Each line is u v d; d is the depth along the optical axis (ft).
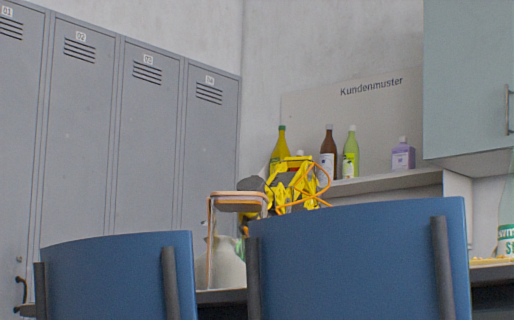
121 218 13.760
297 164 10.174
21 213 12.758
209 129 14.960
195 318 7.212
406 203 6.231
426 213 6.180
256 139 17.575
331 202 16.465
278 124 17.360
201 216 14.682
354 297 6.353
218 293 7.336
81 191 13.386
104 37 13.897
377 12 16.590
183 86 14.725
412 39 16.133
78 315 7.692
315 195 9.406
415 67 15.984
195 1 17.515
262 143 17.488
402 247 6.224
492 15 14.072
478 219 14.992
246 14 18.156
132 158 13.990
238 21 18.129
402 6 16.337
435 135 14.284
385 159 16.025
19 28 13.023
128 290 7.415
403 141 15.450
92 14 16.066
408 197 15.683
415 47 16.079
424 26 14.667
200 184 14.735
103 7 16.221
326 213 6.486
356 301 6.345
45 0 15.513
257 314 6.769
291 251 6.646
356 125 16.433
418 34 16.085
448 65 14.343
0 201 12.580
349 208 6.399
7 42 12.886
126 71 14.082
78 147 13.430
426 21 14.661
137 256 7.392
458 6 14.401
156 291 7.310
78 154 13.418
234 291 7.258
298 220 6.617
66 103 13.379
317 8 17.291
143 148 14.132
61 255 7.852
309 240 6.553
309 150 16.873
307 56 17.247
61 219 13.136
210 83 15.067
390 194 15.872
